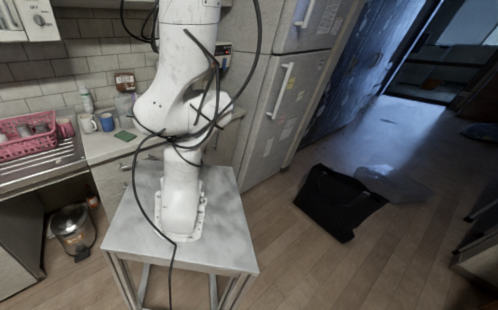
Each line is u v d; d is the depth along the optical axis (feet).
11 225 2.945
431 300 3.141
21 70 3.122
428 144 7.259
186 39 0.931
